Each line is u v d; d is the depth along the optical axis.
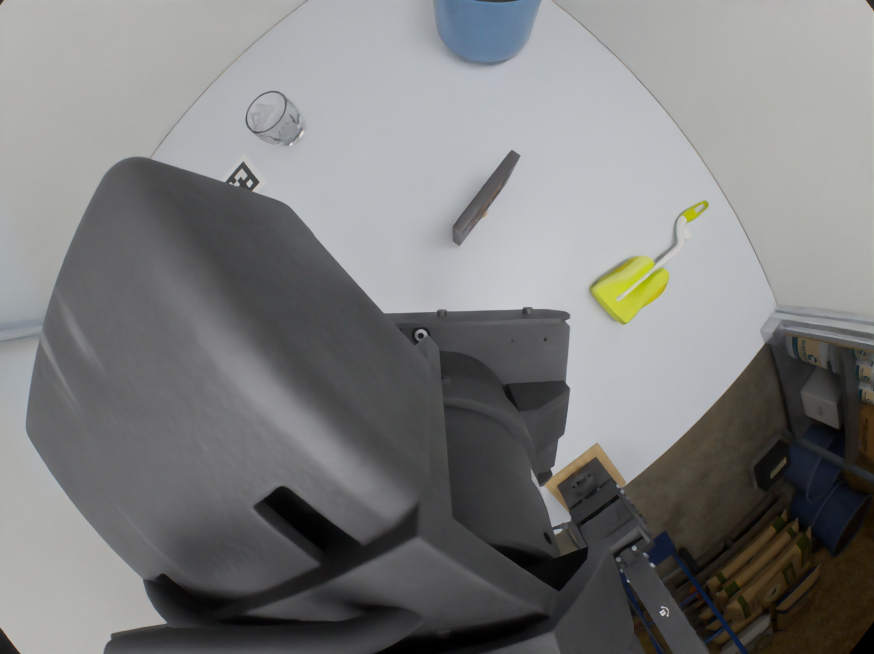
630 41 0.366
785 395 1.095
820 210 0.249
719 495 1.281
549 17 0.420
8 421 0.291
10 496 0.219
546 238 0.465
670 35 0.295
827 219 0.244
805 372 1.053
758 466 1.184
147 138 0.448
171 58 0.350
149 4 0.231
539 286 0.472
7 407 0.301
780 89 0.204
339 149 0.470
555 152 0.450
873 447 0.549
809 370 1.049
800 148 0.230
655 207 0.446
